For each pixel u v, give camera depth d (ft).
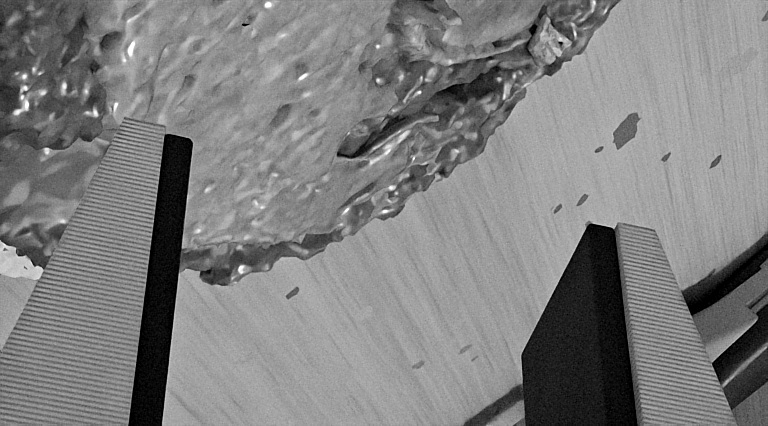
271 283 0.685
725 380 0.974
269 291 0.688
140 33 0.479
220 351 0.694
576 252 0.432
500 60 0.615
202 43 0.502
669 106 0.804
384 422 0.833
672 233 0.903
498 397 0.899
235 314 0.683
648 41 0.751
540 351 0.444
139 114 0.496
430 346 0.811
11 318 0.593
